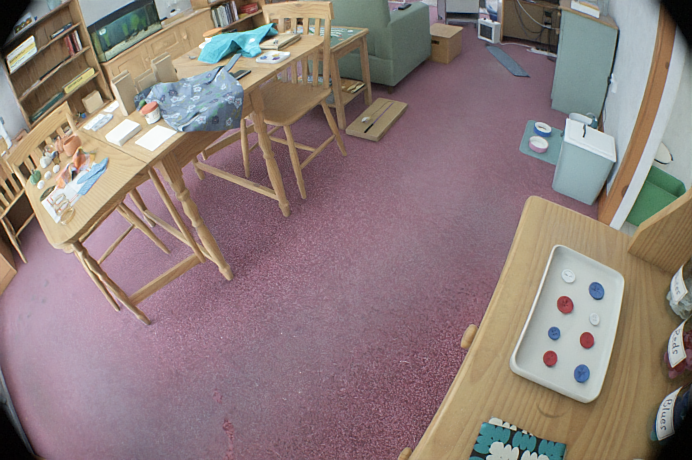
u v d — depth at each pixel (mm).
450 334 1266
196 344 1337
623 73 1414
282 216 1772
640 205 1359
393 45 2178
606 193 1499
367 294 1428
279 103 1668
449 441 309
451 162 1913
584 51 1768
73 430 1019
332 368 1233
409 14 2206
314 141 2175
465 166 1880
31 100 1781
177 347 1330
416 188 1802
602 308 371
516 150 1940
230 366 1265
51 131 1206
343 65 2475
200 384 1215
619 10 1448
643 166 1144
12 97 1603
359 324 1343
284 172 2003
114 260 1702
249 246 1664
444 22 3579
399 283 1445
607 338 341
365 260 1541
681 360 243
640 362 307
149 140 1014
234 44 1387
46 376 1199
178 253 1684
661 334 321
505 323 391
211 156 2222
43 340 1351
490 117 2190
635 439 241
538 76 2633
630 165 1193
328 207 1778
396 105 2308
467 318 1300
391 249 1565
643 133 1053
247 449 1035
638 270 397
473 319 1293
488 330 389
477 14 3440
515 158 1892
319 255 1586
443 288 1404
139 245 1756
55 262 1753
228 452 1022
